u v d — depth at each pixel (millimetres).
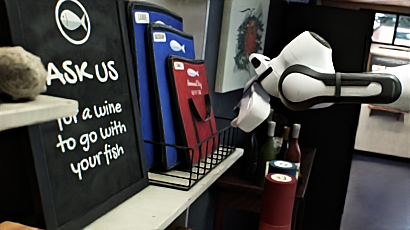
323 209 3198
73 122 634
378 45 6367
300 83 775
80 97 656
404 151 6543
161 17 985
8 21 519
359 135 6611
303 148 2534
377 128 6553
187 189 855
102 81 720
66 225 594
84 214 636
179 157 997
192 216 1549
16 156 615
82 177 645
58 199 588
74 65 647
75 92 644
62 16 628
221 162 1099
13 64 377
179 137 1002
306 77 775
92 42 699
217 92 1625
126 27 808
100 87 712
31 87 392
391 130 6525
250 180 1772
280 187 1023
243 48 1800
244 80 1917
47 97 438
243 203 1728
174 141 971
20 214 642
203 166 1043
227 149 1146
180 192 844
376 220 3927
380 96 731
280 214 1037
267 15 2227
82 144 651
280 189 1024
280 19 2896
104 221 670
